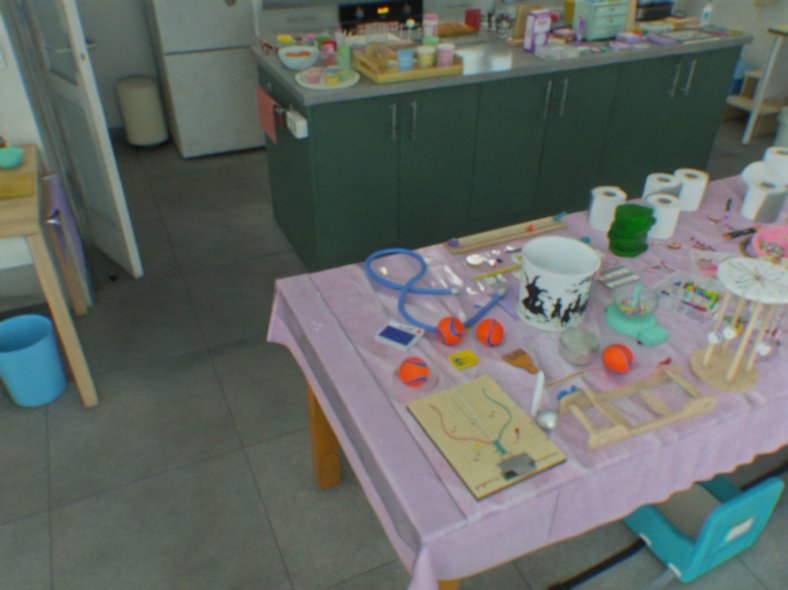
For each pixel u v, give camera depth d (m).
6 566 1.871
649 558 1.904
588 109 3.177
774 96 4.465
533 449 1.235
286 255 3.291
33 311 2.809
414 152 2.888
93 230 3.262
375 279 1.729
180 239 3.416
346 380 1.411
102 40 4.255
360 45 2.899
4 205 2.060
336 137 2.692
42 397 2.388
